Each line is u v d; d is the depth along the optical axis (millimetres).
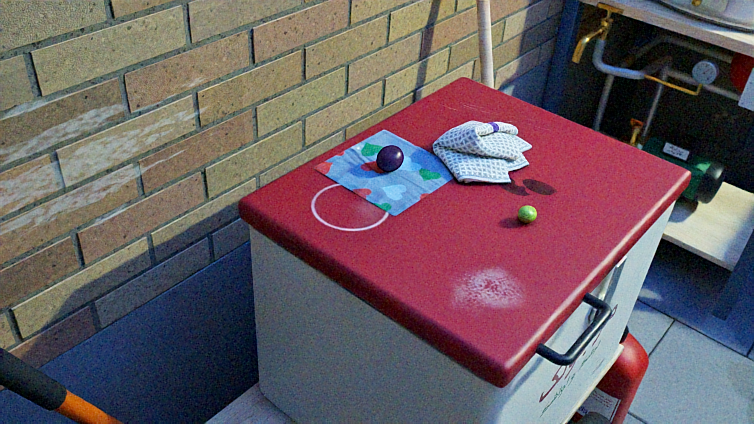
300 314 1047
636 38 2528
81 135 956
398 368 939
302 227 973
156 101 1025
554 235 993
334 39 1268
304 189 1043
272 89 1202
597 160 1153
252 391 1271
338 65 1316
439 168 1106
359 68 1365
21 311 1003
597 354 1232
